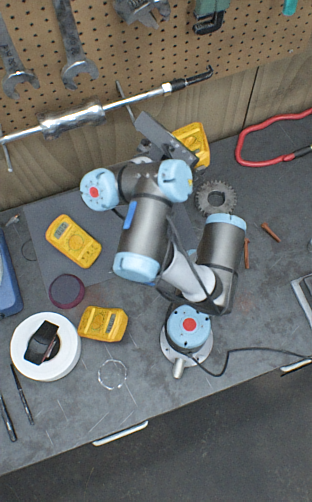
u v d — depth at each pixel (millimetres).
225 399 2032
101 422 1161
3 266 1218
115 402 1176
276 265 1293
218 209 1320
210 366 1204
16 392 1185
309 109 1444
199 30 903
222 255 850
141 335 1231
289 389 2044
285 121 1448
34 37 851
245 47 1082
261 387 2048
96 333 1155
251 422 2000
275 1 983
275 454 1957
